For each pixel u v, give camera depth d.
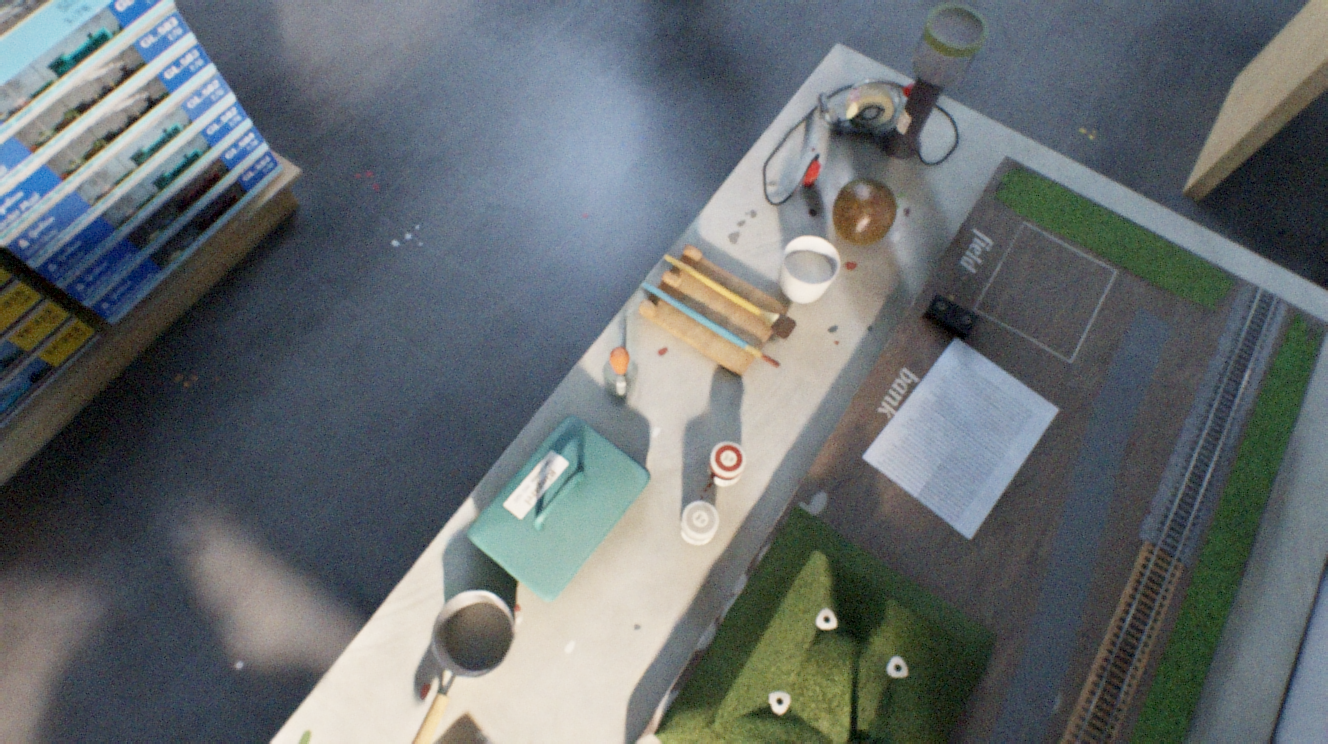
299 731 0.648
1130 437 0.750
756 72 2.026
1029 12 2.147
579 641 0.683
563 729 0.654
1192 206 1.884
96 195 1.366
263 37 2.038
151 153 1.413
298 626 1.434
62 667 1.392
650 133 1.933
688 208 1.842
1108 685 0.653
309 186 1.843
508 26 2.073
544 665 0.674
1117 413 0.760
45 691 1.375
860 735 0.550
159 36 1.305
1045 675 0.658
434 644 0.651
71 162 1.295
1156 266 0.832
